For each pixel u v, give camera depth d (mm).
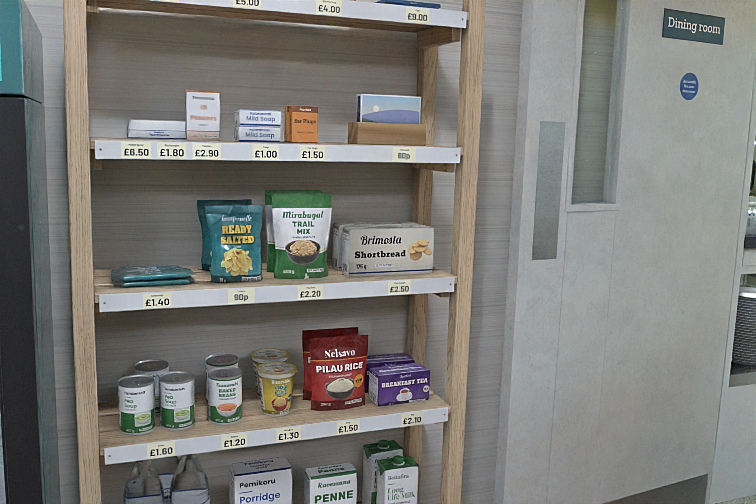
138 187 1708
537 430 2070
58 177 1642
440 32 1717
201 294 1501
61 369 1707
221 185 1777
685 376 2331
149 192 1719
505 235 2092
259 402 1752
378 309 1982
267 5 1460
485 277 2089
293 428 1621
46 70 1599
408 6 1568
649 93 2074
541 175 1936
